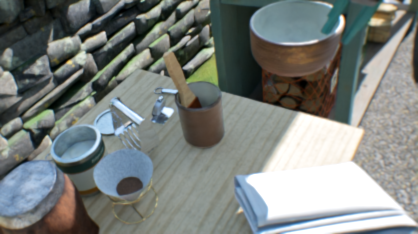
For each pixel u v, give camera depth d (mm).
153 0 2024
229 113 890
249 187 632
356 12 1122
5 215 567
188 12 2286
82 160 716
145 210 720
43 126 1594
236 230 650
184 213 697
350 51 1201
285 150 767
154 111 905
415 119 1736
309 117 827
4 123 1503
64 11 1614
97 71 1786
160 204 723
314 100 1572
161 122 914
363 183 646
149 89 1041
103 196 769
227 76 1615
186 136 820
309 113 1647
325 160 729
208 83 809
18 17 1487
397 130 1705
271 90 1640
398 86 1921
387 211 598
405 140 1655
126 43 1924
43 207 570
